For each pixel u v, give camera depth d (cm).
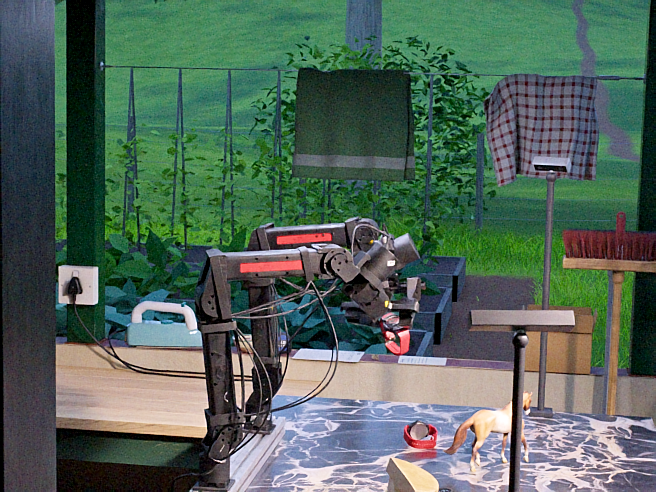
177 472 430.8
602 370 411.7
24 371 165.0
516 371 214.3
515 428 215.4
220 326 251.6
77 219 426.3
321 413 331.8
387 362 415.9
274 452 296.9
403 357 422.6
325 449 300.2
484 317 212.2
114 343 434.9
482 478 281.3
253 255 252.7
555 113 400.5
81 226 426.3
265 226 291.3
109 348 429.3
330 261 256.1
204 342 253.6
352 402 343.6
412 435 307.7
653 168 395.3
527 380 408.7
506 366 414.1
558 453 301.3
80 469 436.1
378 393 416.7
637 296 400.7
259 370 296.3
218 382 253.7
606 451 303.8
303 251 255.0
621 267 366.5
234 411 255.4
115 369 427.7
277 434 305.6
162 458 368.3
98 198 427.1
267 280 292.2
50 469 175.5
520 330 213.7
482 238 1372.7
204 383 411.5
